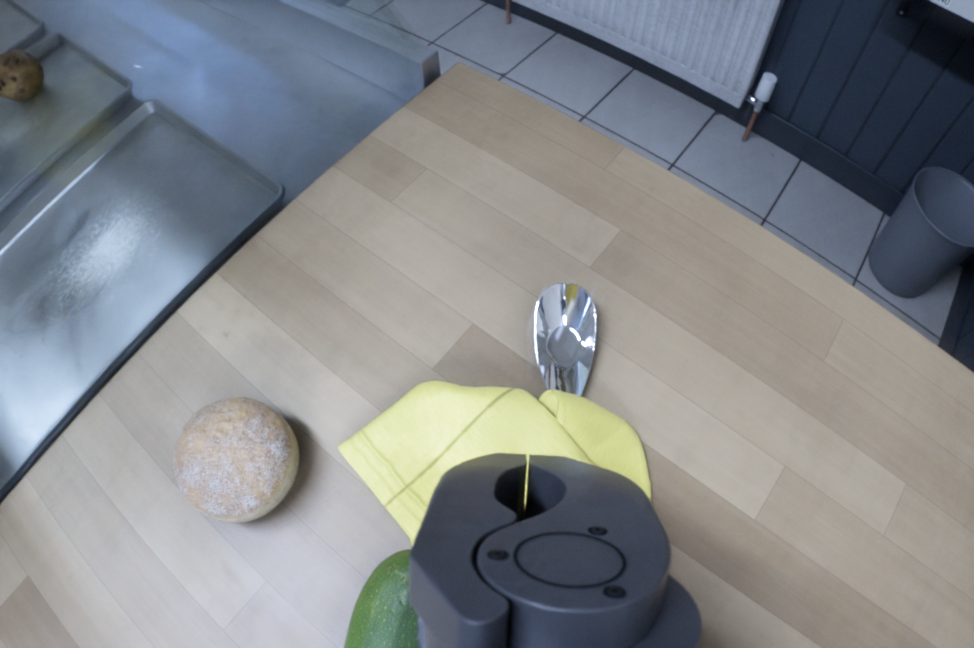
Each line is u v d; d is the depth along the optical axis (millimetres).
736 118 1713
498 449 353
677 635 123
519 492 205
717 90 1578
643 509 161
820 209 1578
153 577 336
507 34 1926
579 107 1757
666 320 407
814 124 1540
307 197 463
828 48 1335
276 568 340
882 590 318
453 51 1891
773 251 430
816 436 366
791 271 422
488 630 109
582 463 213
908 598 314
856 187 1581
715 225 441
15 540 344
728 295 414
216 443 328
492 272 427
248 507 325
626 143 1689
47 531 347
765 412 375
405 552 305
